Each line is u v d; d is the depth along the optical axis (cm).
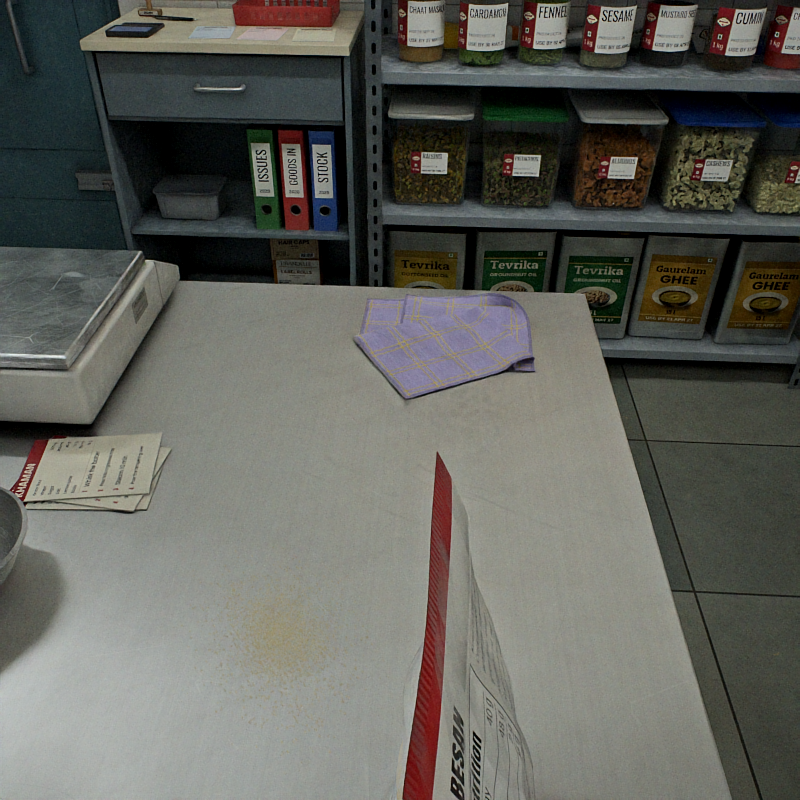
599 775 56.9
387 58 205.5
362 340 103.7
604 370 99.7
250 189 252.6
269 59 196.0
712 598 176.7
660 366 253.2
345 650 65.4
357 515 78.3
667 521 196.3
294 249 260.7
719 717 152.9
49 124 259.8
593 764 57.6
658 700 61.8
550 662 64.6
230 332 106.6
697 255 227.0
